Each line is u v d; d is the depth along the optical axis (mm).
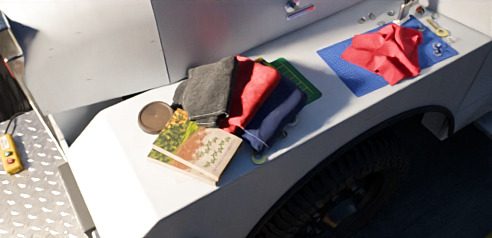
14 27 899
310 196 1348
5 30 870
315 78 1147
